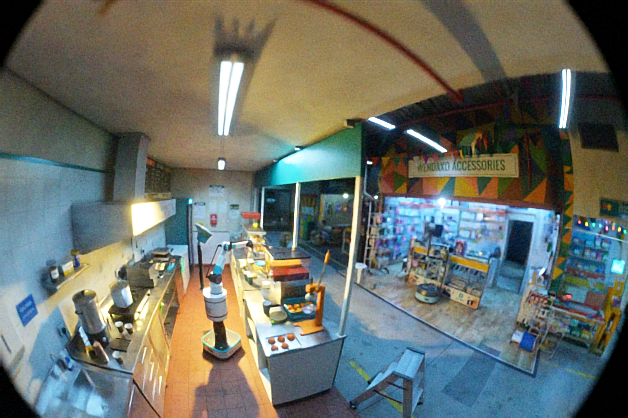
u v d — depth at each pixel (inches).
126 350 32.11
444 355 74.14
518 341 53.92
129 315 46.06
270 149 102.38
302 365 53.93
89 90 20.45
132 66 20.62
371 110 46.28
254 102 46.19
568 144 36.55
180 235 160.68
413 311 128.77
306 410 52.15
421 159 168.81
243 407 50.02
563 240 45.93
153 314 55.11
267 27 19.56
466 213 190.56
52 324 13.87
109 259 56.82
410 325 110.85
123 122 45.22
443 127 142.28
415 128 172.88
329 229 335.71
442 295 147.12
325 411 51.60
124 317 46.14
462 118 122.22
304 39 22.45
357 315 129.41
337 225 368.46
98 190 48.90
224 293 81.80
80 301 25.10
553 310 43.12
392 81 30.95
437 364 68.88
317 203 371.64
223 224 202.81
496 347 62.70
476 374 50.84
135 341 37.93
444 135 142.59
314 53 25.98
